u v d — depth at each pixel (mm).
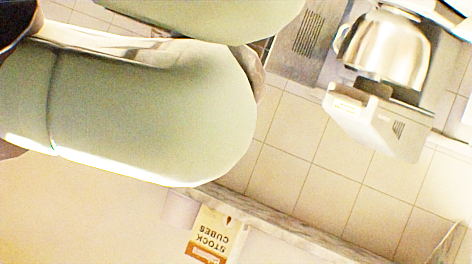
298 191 2707
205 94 89
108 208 2959
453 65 2409
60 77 91
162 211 2728
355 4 2693
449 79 2563
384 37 2166
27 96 92
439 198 2542
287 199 2718
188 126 89
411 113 2309
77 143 93
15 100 93
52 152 98
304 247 2382
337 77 2694
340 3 2609
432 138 2550
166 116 89
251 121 93
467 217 2506
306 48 2529
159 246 2874
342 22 2704
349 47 2205
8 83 93
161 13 84
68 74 91
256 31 84
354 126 2246
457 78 2554
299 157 2716
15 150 101
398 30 2168
